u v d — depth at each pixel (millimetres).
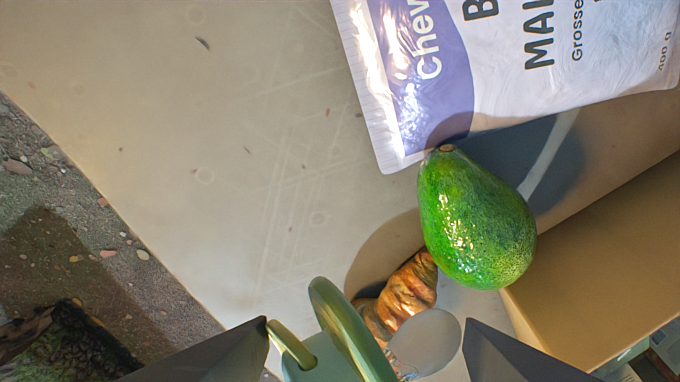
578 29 187
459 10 175
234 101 212
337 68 217
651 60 221
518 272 234
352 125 237
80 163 204
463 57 189
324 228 271
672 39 225
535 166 286
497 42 187
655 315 220
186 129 213
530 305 274
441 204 214
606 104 271
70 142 197
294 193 252
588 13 182
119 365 1369
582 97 220
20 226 1083
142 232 238
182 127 211
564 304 261
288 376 75
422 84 199
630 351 326
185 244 251
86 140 199
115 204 223
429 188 216
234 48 197
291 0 191
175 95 201
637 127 290
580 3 177
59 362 1142
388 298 284
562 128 273
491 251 219
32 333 1149
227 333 79
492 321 369
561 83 206
